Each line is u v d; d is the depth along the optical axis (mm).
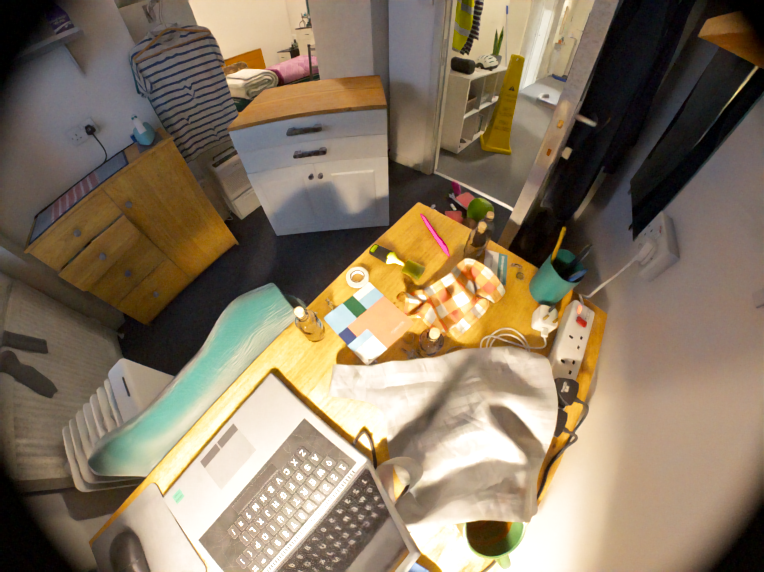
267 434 330
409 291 497
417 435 342
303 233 1580
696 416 149
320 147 1094
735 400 116
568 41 4394
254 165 1113
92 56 522
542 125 2714
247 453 310
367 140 1094
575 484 255
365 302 483
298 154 1070
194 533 223
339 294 493
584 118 458
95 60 540
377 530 164
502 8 1720
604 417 299
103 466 212
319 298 488
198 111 1023
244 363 397
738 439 96
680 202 342
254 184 1208
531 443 303
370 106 953
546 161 566
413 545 125
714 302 191
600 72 511
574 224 1352
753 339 122
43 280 671
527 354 384
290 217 1450
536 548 218
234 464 297
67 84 499
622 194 717
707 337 183
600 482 217
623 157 856
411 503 271
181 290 1324
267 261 1456
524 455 266
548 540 213
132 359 1055
